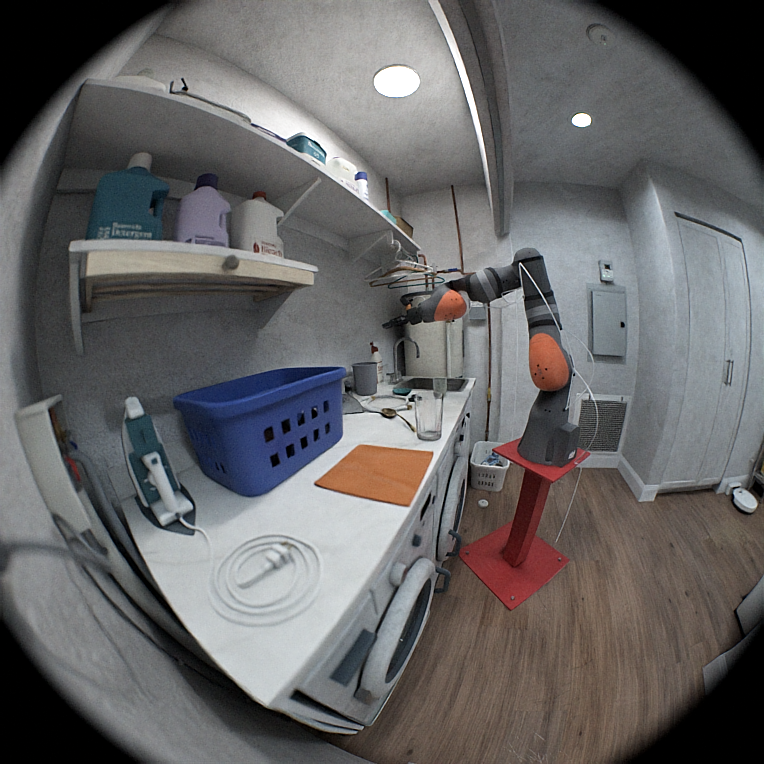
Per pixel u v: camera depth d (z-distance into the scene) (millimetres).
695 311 716
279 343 908
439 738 249
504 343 1864
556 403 818
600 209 1198
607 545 921
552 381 745
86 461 217
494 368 1993
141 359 444
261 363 835
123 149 161
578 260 1446
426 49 353
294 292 702
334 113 800
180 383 559
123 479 376
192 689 124
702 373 763
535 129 778
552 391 852
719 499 610
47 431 119
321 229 1021
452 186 1671
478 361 2040
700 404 800
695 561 417
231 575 260
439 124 918
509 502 1572
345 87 605
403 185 1708
